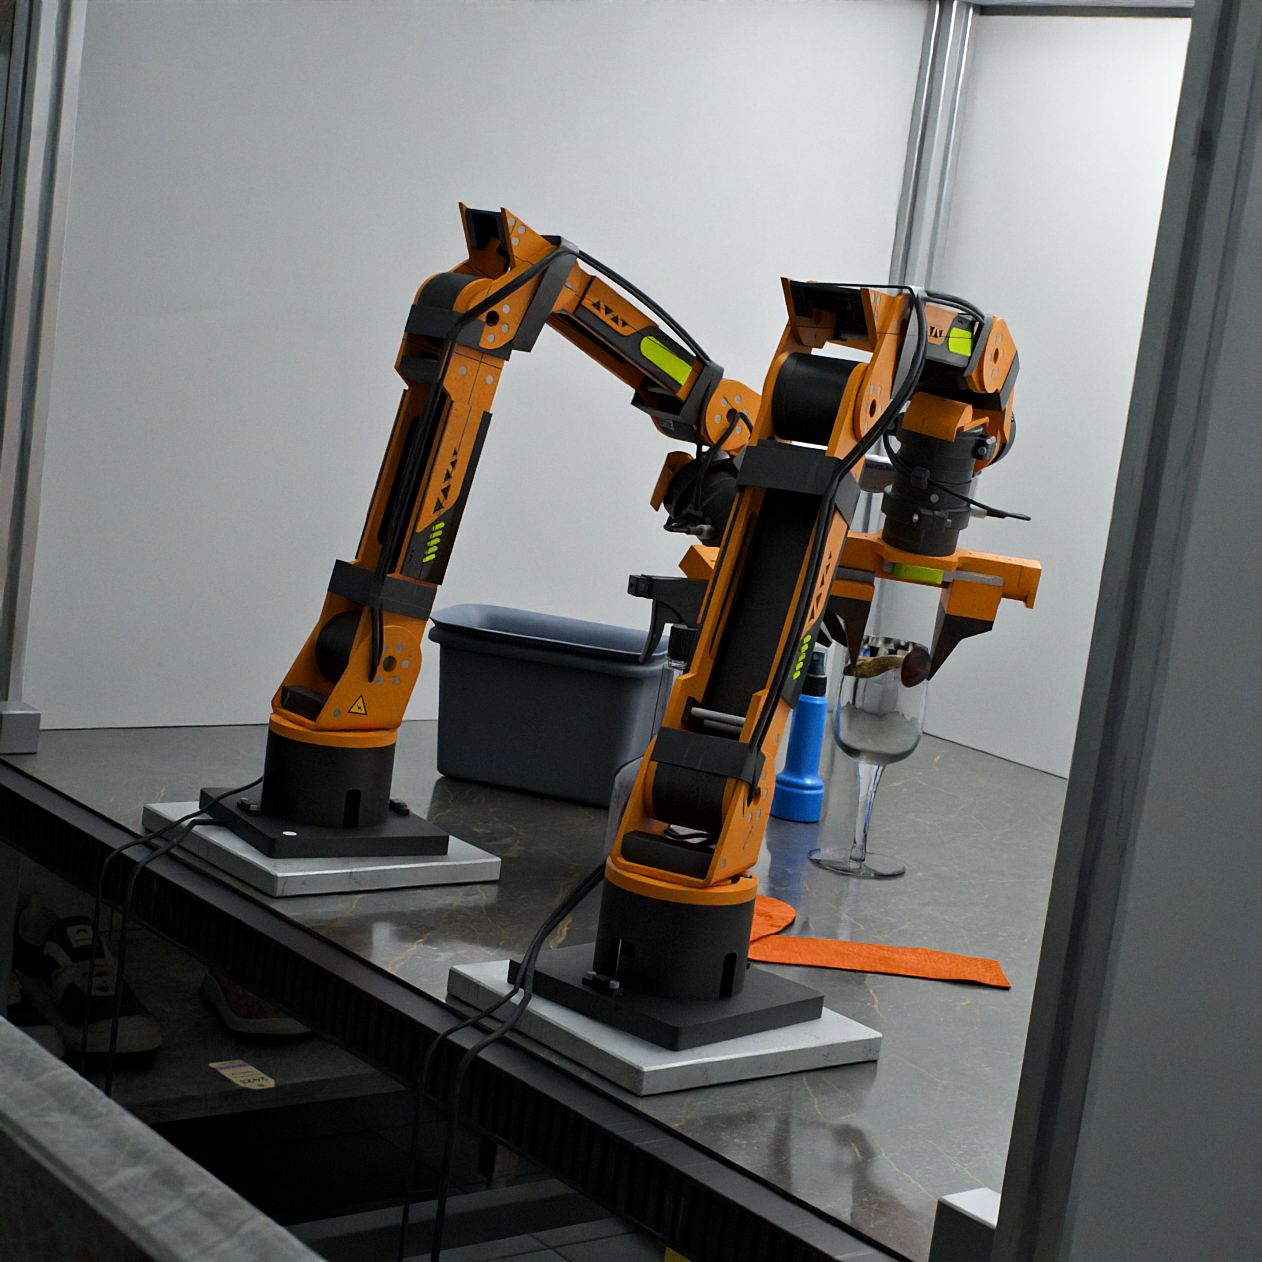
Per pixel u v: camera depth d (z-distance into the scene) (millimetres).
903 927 1837
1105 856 1119
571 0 2303
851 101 2550
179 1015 2995
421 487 1787
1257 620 1127
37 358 1997
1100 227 2463
